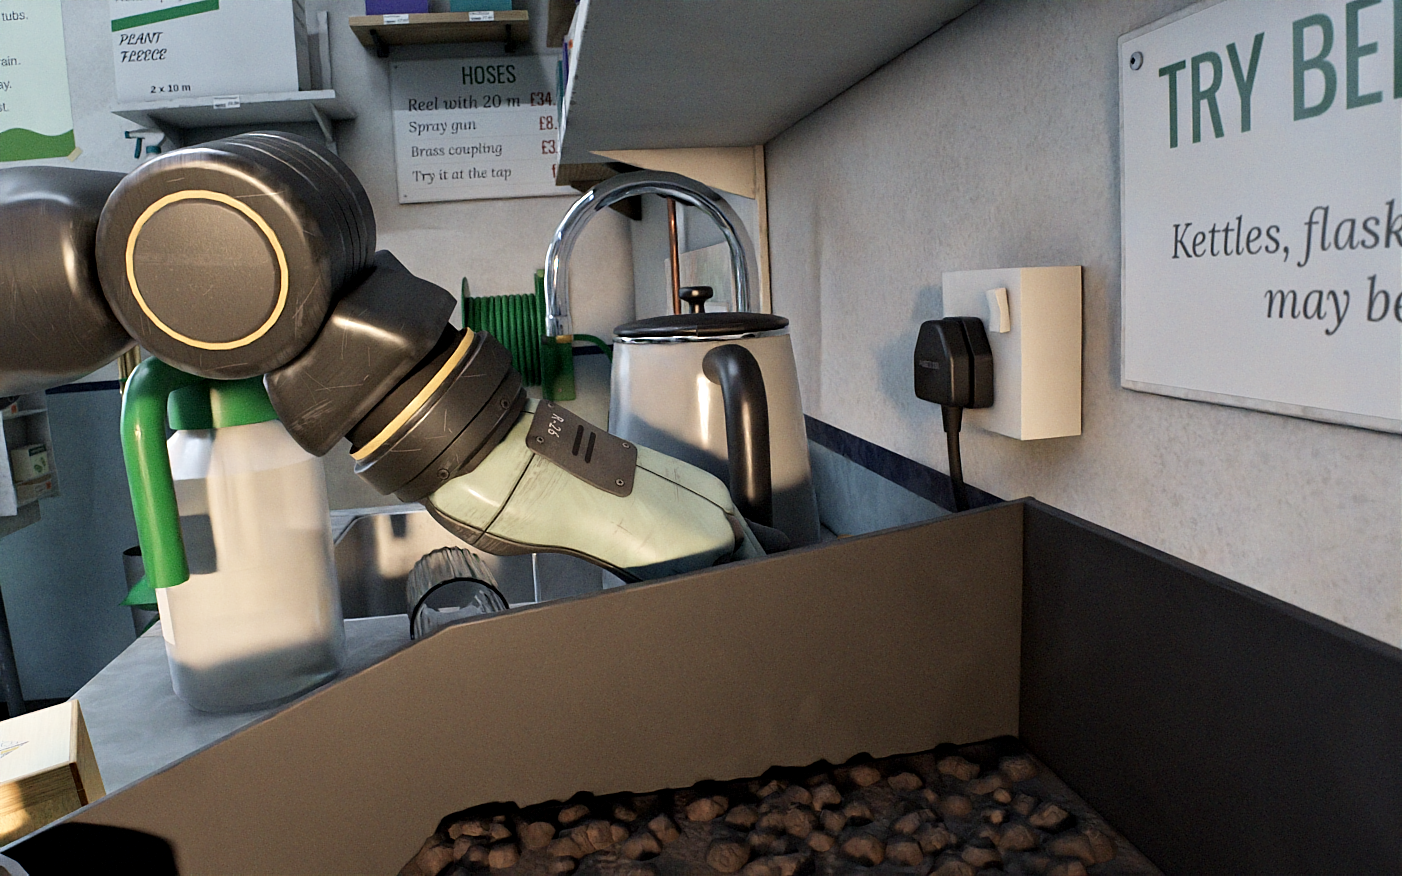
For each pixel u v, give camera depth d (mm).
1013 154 480
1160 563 206
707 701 261
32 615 2259
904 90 613
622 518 295
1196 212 336
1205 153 328
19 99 2085
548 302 843
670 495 311
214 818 242
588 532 292
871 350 721
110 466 2243
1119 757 226
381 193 2265
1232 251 319
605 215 2365
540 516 285
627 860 228
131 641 2311
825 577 261
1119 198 394
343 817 248
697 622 257
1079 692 243
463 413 273
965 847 217
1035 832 227
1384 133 251
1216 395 335
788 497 556
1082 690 242
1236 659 182
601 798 260
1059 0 422
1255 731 177
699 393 535
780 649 262
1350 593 285
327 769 245
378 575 1035
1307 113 279
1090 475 435
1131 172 373
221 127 2178
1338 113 267
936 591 268
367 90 2224
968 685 274
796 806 242
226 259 237
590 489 295
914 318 632
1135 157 369
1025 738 275
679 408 538
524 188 2313
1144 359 376
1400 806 143
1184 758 200
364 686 244
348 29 2195
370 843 250
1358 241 265
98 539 2262
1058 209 443
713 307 1294
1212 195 327
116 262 237
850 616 265
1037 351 427
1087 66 406
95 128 2127
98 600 2283
